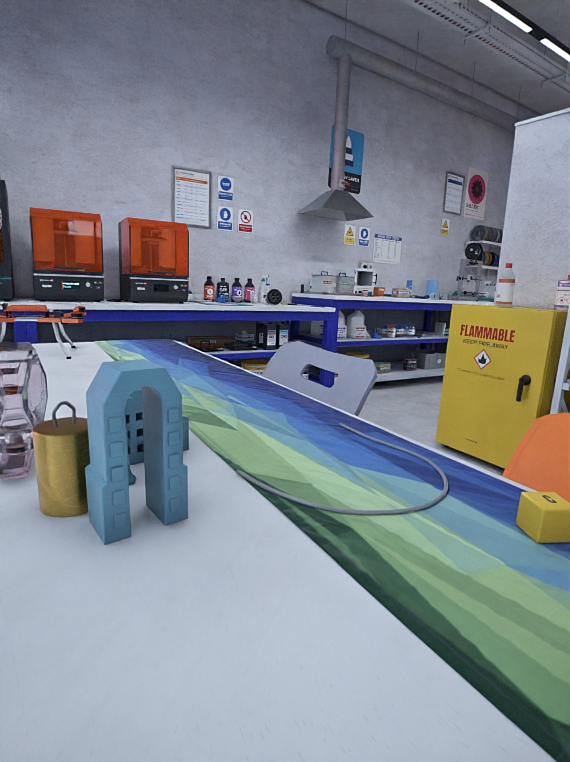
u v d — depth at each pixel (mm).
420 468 457
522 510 338
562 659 215
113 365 302
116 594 252
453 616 245
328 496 386
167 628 229
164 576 270
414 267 5019
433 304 4292
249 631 230
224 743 170
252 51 3524
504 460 2305
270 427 568
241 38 3454
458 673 206
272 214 3940
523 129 2509
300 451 490
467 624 239
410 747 171
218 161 3580
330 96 3990
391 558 298
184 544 306
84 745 165
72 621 229
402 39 4174
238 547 305
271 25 3558
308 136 3960
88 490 318
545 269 2478
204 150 3500
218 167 3590
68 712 178
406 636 230
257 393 745
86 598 247
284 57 3678
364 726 179
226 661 210
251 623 235
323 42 3835
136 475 411
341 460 470
